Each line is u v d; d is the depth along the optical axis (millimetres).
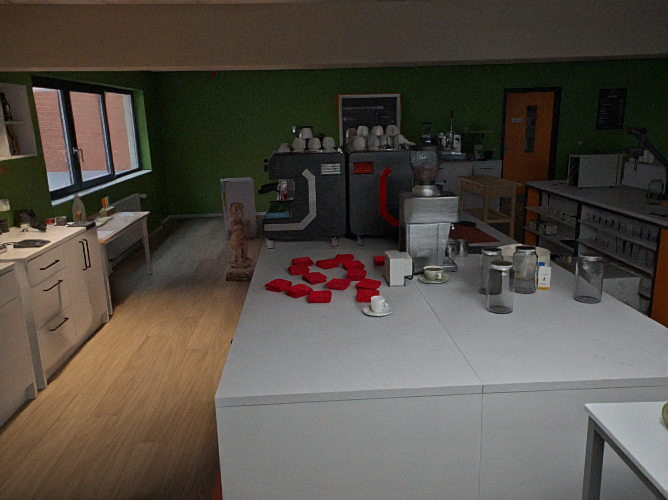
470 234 3723
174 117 9310
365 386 1687
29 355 3436
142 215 5867
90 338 4434
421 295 2514
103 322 4758
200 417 3217
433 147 2710
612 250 4821
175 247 7487
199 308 5055
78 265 4195
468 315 2253
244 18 3875
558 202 6056
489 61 4193
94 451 2927
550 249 6295
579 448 1758
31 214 4493
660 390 1723
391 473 1741
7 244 3736
